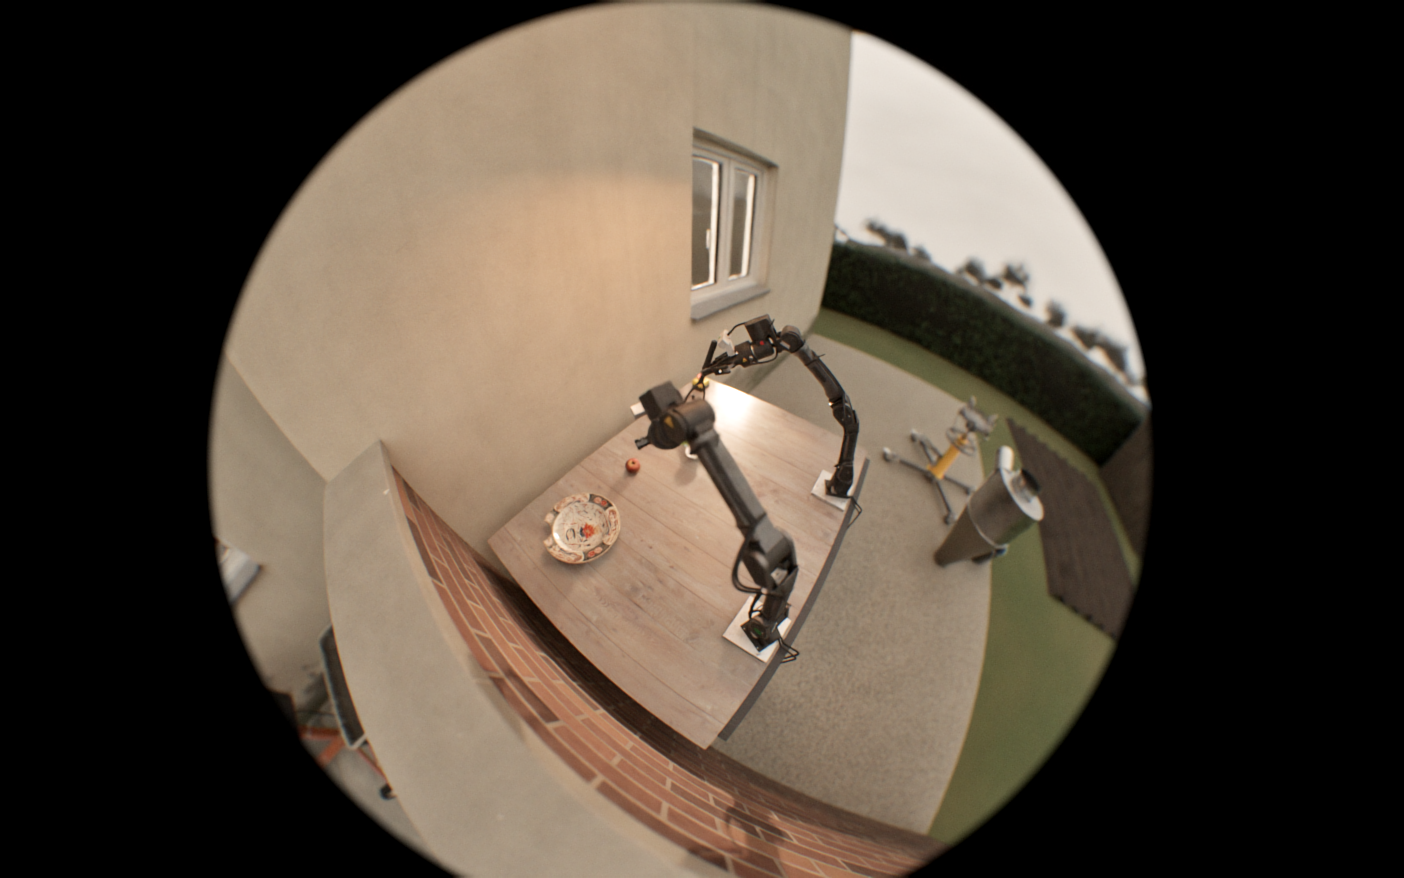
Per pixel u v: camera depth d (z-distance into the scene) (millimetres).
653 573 881
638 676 663
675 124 686
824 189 2059
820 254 2844
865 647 1265
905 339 4578
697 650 717
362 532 357
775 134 1089
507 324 764
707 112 718
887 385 3179
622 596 827
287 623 498
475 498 948
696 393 1537
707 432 475
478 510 979
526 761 183
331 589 264
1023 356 2860
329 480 439
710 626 765
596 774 255
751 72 632
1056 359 2312
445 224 434
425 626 272
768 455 1227
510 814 131
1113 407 1581
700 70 518
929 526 1776
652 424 596
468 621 417
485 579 808
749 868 140
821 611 1450
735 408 1449
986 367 3605
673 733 831
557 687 506
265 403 226
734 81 640
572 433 1249
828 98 1147
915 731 849
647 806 233
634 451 1244
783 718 1059
